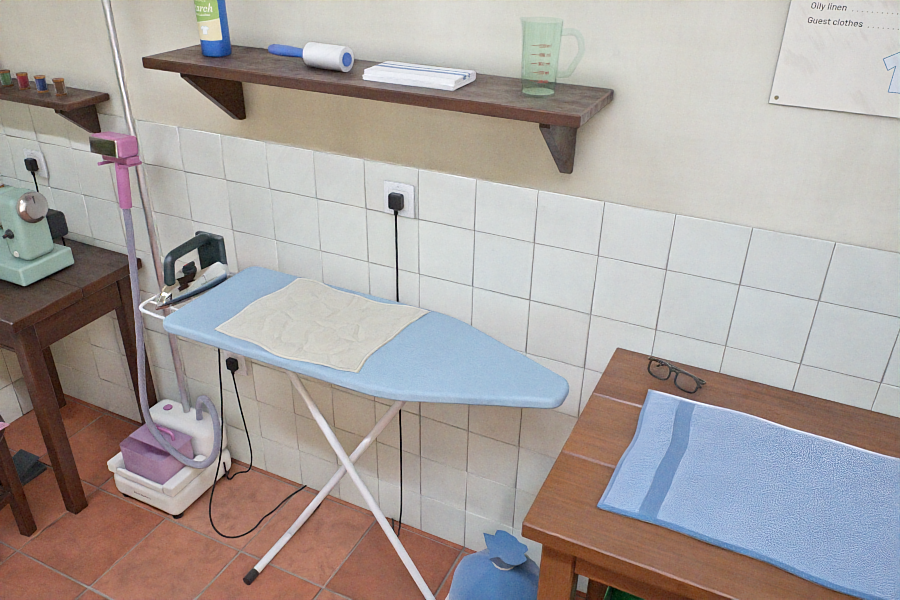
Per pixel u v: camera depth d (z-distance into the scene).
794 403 1.552
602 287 1.705
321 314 1.852
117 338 2.653
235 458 2.648
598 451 1.411
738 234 1.515
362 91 1.488
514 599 1.923
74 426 2.804
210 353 2.450
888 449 1.426
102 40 2.064
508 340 1.889
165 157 2.146
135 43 2.015
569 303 1.762
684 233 1.564
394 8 1.638
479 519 2.225
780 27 1.328
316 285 1.985
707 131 1.460
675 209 1.556
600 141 1.564
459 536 2.299
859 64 1.293
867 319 1.475
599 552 1.201
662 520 1.250
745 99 1.404
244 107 1.929
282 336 1.759
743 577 1.155
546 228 1.702
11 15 2.180
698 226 1.544
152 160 2.175
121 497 2.484
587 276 1.710
